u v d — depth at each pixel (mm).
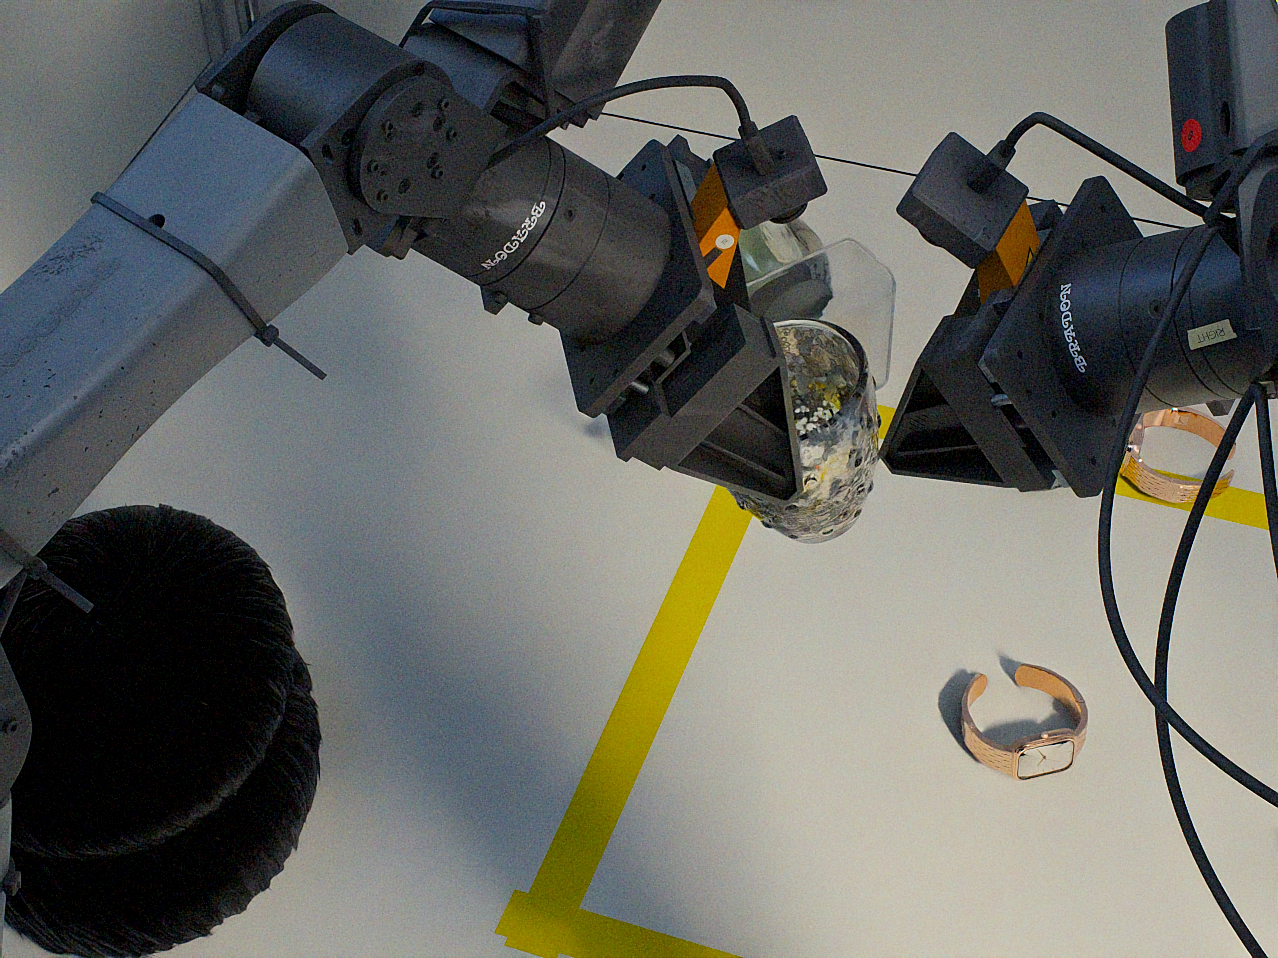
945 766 1219
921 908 1159
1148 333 805
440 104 783
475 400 1416
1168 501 1346
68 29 1466
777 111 1558
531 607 1300
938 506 1347
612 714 1247
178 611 1110
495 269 870
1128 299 810
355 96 763
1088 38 1437
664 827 1196
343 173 774
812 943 1146
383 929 1157
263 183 754
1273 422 1389
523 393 1419
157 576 1125
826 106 1541
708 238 899
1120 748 1225
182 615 1110
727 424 925
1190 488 1332
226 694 1099
